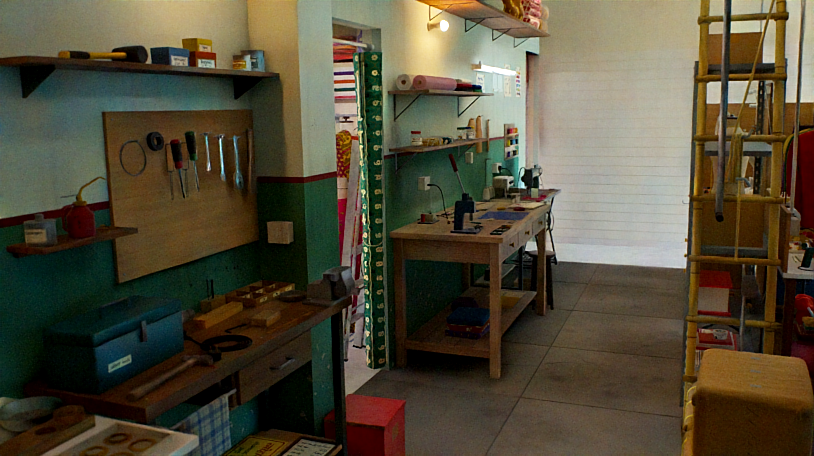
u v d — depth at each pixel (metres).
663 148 7.810
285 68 2.824
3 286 1.870
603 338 4.906
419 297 4.829
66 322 1.941
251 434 2.969
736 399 2.180
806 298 4.987
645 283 6.404
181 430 1.863
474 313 4.534
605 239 8.199
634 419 3.616
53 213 2.013
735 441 2.193
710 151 3.508
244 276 2.910
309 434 3.053
